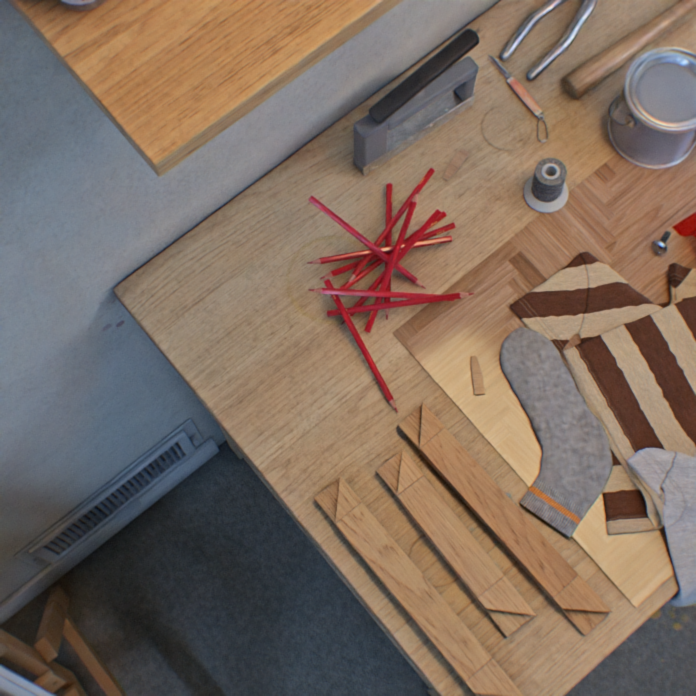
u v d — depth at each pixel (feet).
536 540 3.982
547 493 4.061
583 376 4.191
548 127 4.564
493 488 4.042
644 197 4.451
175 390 5.810
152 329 4.314
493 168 4.510
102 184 3.735
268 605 6.874
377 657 6.770
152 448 6.277
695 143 4.523
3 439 4.804
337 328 4.306
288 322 4.316
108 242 4.076
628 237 4.398
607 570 3.998
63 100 3.230
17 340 4.186
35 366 4.463
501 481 4.113
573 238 4.400
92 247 4.024
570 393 4.165
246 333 4.304
